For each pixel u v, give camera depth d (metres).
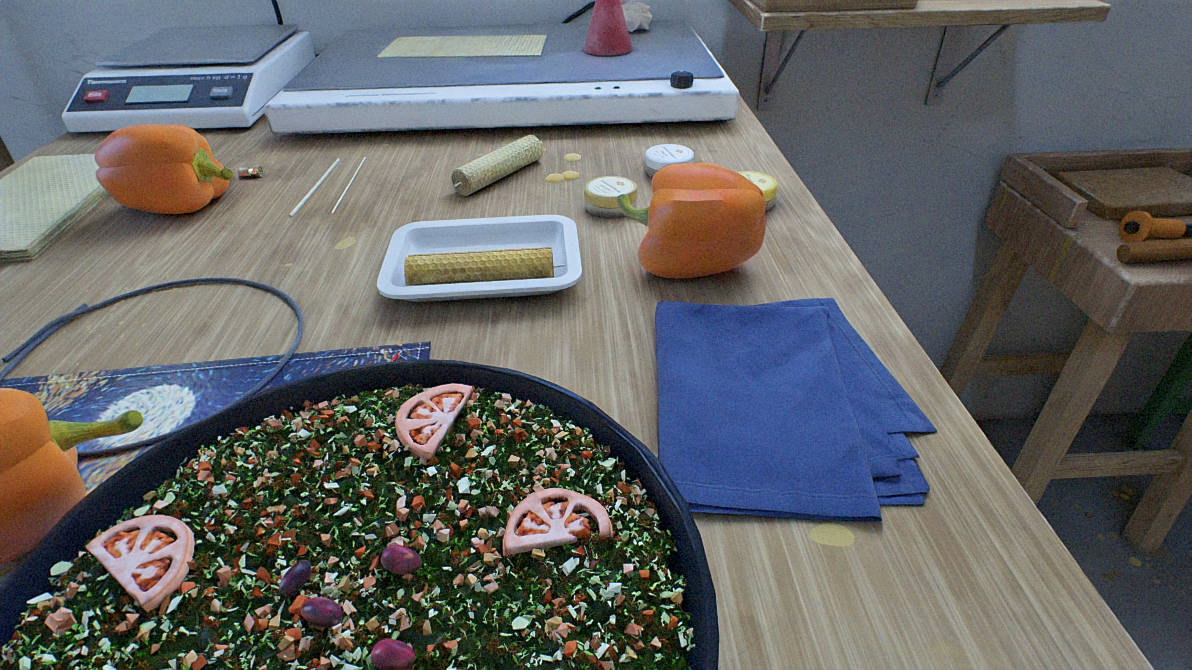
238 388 0.392
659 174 0.467
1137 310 0.919
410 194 0.609
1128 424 1.540
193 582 0.248
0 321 0.456
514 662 0.225
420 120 0.710
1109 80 1.105
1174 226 0.957
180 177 0.549
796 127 1.126
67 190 0.601
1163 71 1.100
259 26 0.907
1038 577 0.287
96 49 1.004
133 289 0.486
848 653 0.262
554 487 0.285
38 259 0.523
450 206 0.587
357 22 0.999
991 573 0.289
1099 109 1.133
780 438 0.344
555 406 0.327
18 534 0.283
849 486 0.321
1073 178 1.098
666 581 0.252
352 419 0.314
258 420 0.325
